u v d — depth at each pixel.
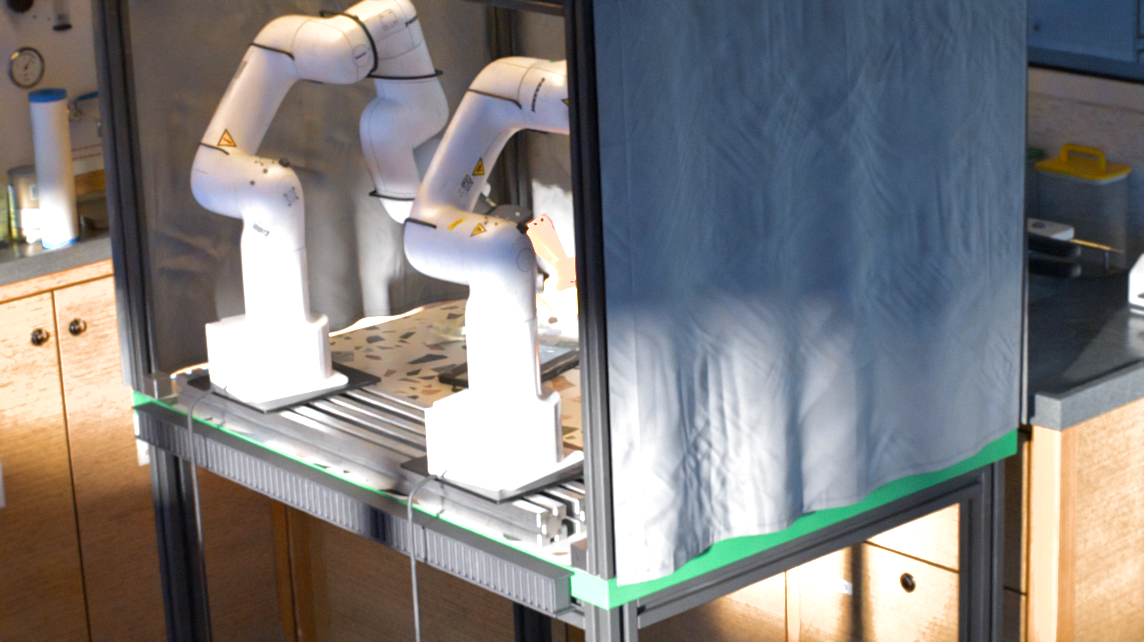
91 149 4.468
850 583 3.557
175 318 3.529
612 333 2.682
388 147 3.369
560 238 3.803
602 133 2.622
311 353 3.283
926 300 2.983
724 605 3.765
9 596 4.173
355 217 3.698
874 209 2.909
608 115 2.621
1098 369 3.346
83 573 4.263
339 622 4.544
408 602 4.370
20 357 4.105
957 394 3.046
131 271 3.405
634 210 2.663
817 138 2.825
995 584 3.227
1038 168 3.748
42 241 4.181
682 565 2.802
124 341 3.473
